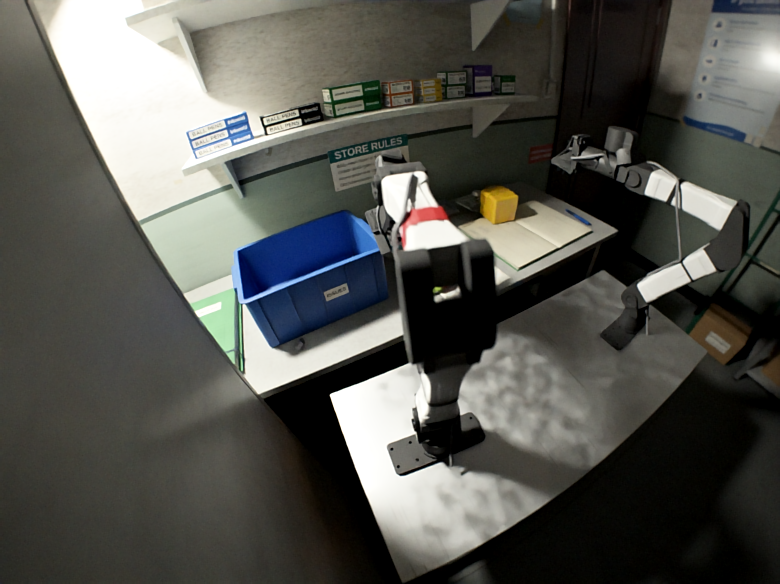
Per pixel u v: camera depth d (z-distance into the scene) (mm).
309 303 690
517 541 901
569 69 1030
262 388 631
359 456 564
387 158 485
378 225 588
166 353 283
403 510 472
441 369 319
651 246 1816
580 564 775
